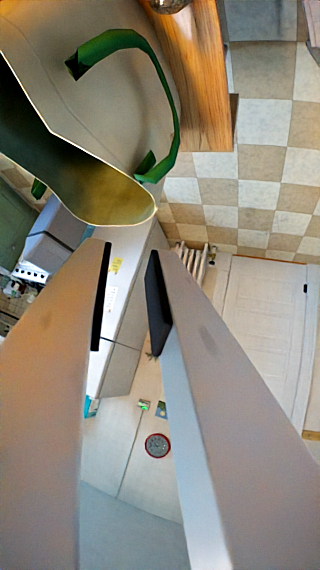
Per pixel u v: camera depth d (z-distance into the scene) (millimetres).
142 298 2110
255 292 2238
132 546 1021
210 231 2206
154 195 369
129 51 283
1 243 2291
